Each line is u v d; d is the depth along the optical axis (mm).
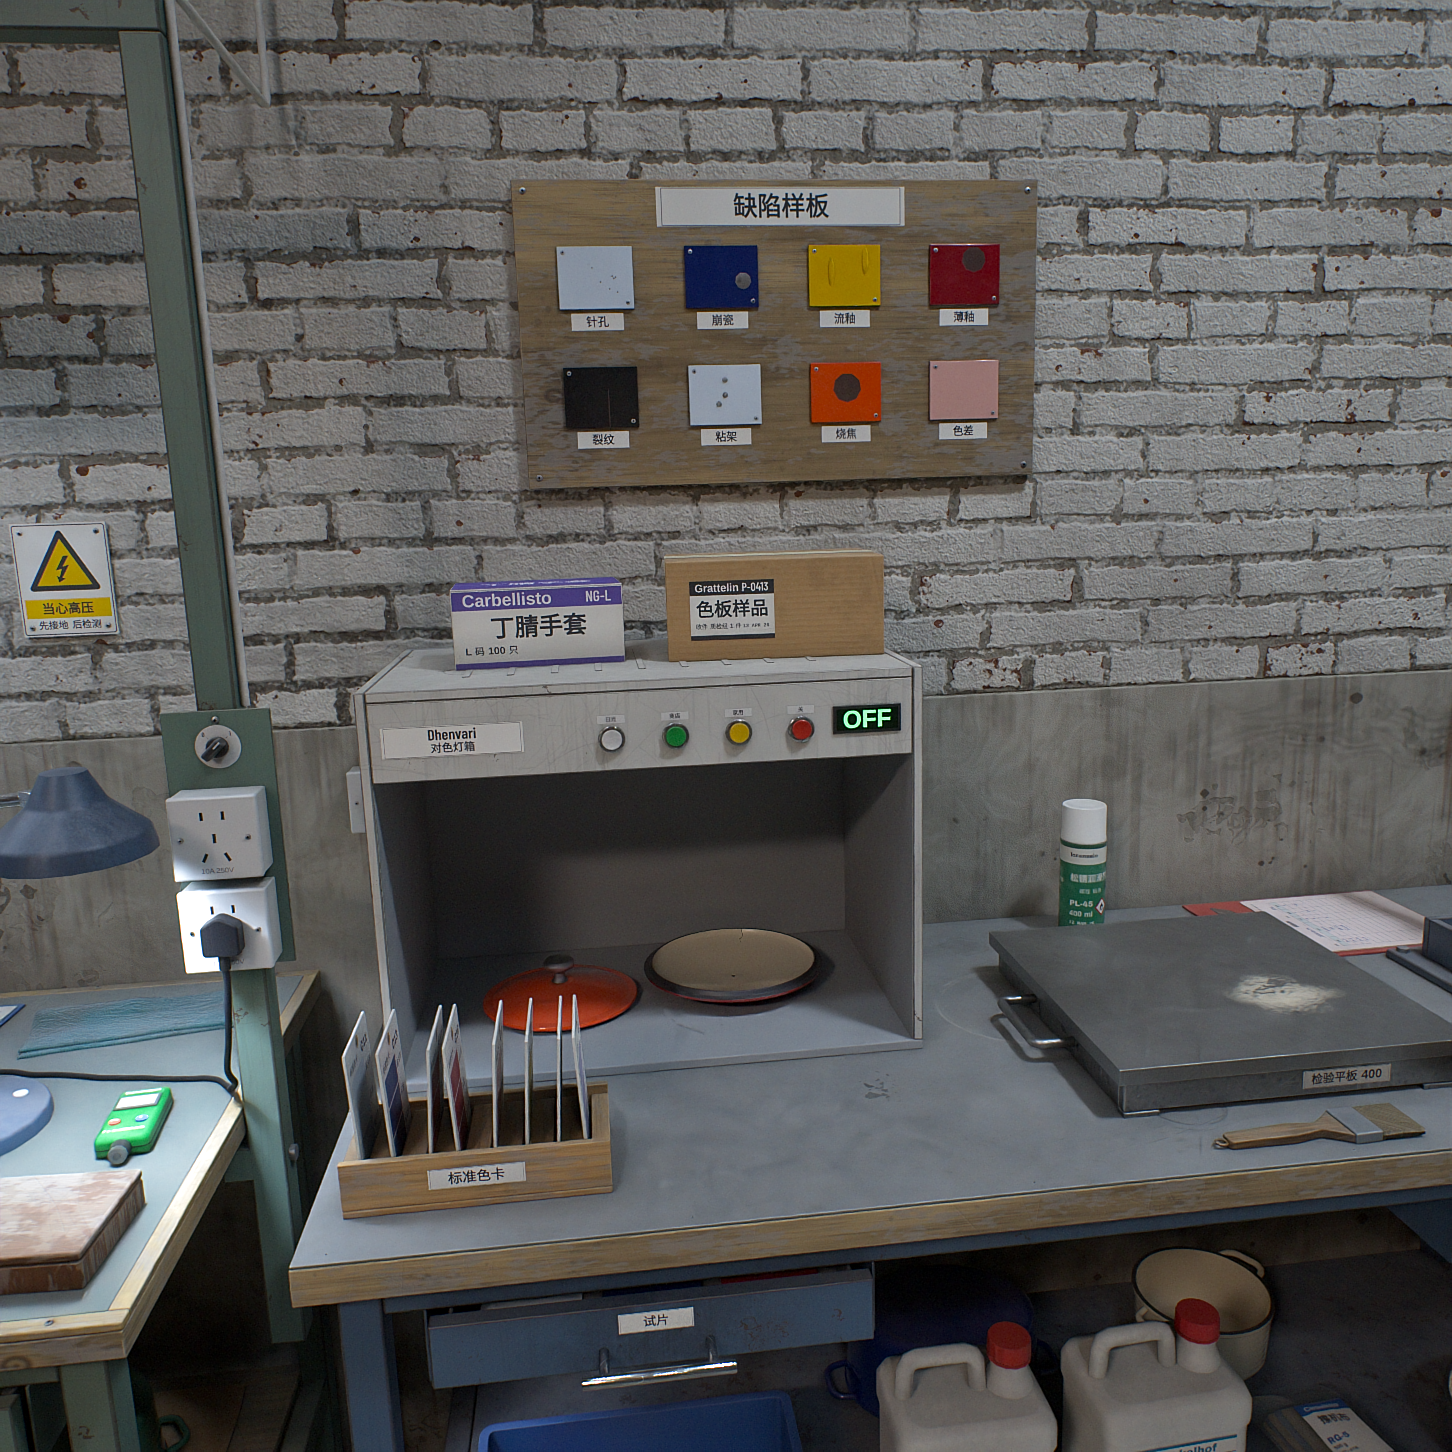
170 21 1122
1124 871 1846
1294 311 1719
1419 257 1728
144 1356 1791
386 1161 1094
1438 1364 1722
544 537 1646
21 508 1555
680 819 1693
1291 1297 1872
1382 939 1672
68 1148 1238
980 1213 1107
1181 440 1734
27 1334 960
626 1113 1273
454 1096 1116
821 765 1704
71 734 1615
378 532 1617
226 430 1569
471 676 1339
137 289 1525
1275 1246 2009
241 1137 1303
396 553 1625
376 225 1546
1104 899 1712
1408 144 1695
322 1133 1761
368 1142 1135
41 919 1653
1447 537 1814
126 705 1617
